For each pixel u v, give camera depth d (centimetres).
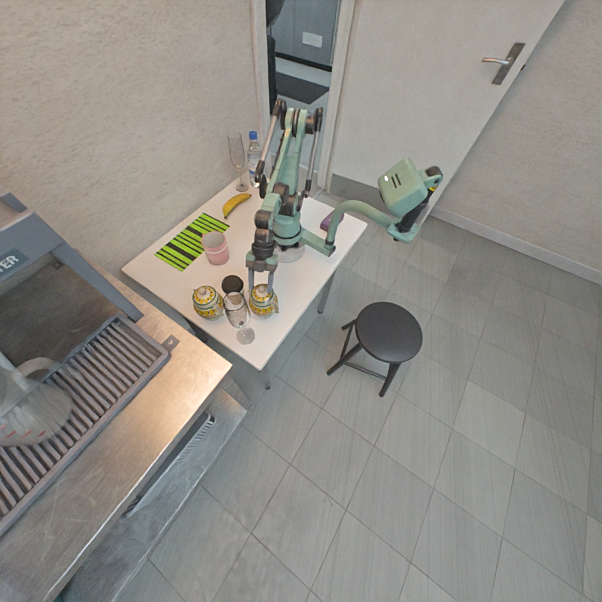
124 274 92.1
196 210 103.4
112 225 79.4
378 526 110.7
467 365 147.5
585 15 109.9
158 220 92.6
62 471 44.9
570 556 106.7
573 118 132.1
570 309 167.5
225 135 98.5
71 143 61.0
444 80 132.5
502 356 150.5
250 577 102.2
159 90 71.2
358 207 61.9
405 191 44.2
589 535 110.2
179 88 75.4
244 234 97.0
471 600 99.9
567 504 115.5
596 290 175.5
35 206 61.4
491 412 134.8
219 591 100.1
